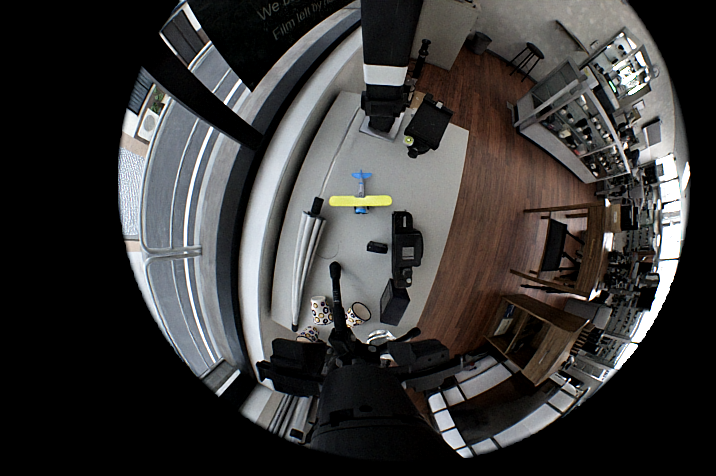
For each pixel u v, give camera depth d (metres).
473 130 1.279
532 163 1.338
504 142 1.317
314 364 0.064
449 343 0.876
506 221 1.162
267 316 0.232
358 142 0.363
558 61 1.144
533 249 1.156
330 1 0.239
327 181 0.335
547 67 1.350
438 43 1.118
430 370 0.068
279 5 0.124
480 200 1.160
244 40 0.115
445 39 1.054
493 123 1.341
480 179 1.195
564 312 0.516
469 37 1.538
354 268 0.307
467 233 1.094
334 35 0.350
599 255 0.372
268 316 0.237
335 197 0.300
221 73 1.123
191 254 0.476
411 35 0.112
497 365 0.564
